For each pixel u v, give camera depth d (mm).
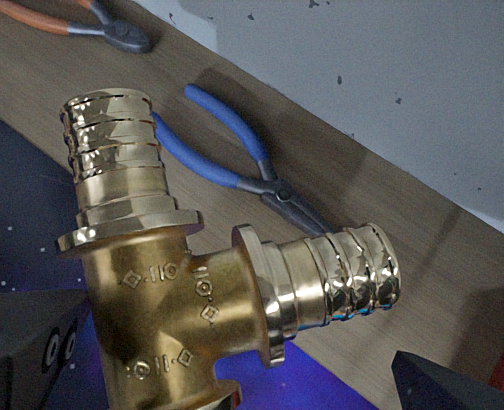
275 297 104
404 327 333
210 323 107
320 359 317
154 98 410
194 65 433
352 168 394
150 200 111
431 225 375
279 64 195
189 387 105
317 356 318
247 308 108
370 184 388
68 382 296
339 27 166
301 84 195
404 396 119
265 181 368
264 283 105
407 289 347
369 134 190
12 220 344
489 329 338
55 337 92
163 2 213
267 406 300
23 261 330
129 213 108
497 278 358
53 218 347
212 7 197
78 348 306
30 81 407
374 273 114
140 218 104
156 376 104
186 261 114
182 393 104
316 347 321
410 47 155
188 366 106
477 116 157
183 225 110
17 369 76
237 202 369
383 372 317
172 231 112
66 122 116
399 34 155
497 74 144
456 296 348
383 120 181
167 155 384
